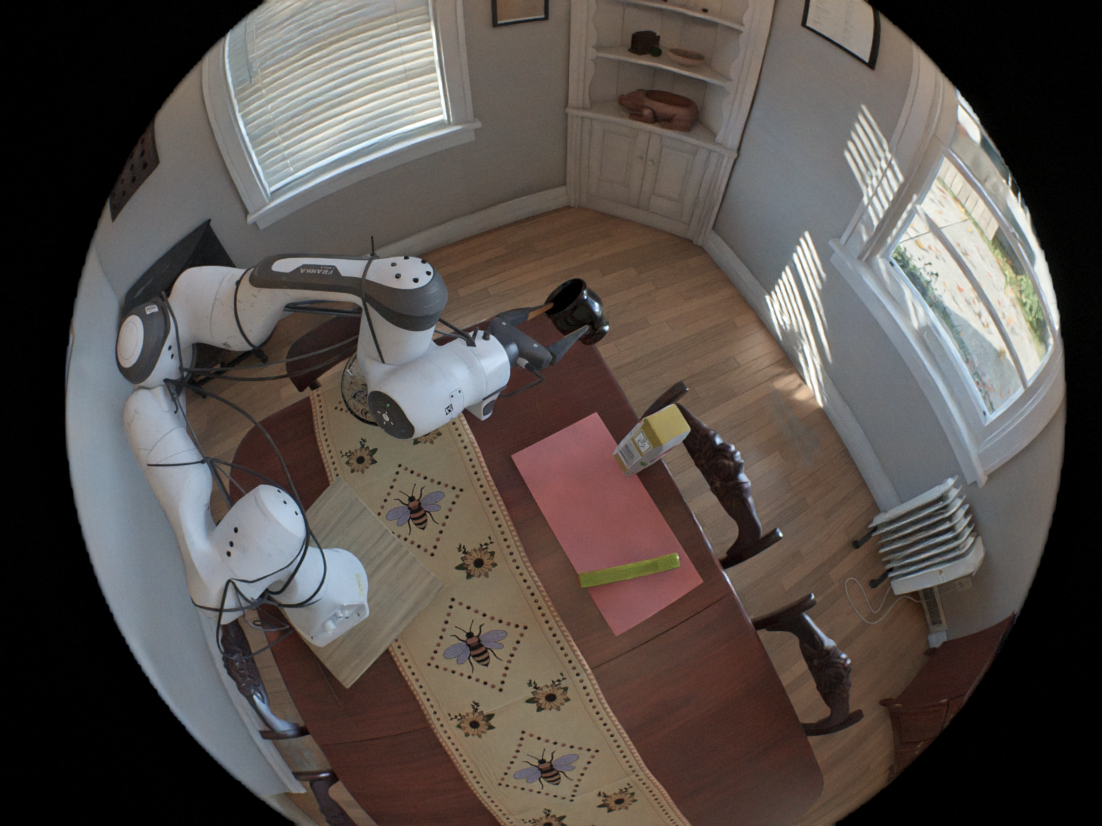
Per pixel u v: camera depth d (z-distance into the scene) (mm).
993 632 692
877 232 1180
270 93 1017
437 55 1270
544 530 850
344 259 474
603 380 991
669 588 799
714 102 1572
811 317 1708
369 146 1506
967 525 1012
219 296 426
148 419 383
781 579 1501
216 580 406
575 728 676
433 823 538
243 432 1713
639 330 1965
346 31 968
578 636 761
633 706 698
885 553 1518
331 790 1007
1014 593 654
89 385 791
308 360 950
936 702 721
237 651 624
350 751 611
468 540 836
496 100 1588
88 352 783
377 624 739
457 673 719
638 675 726
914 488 1387
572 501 873
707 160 1753
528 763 638
